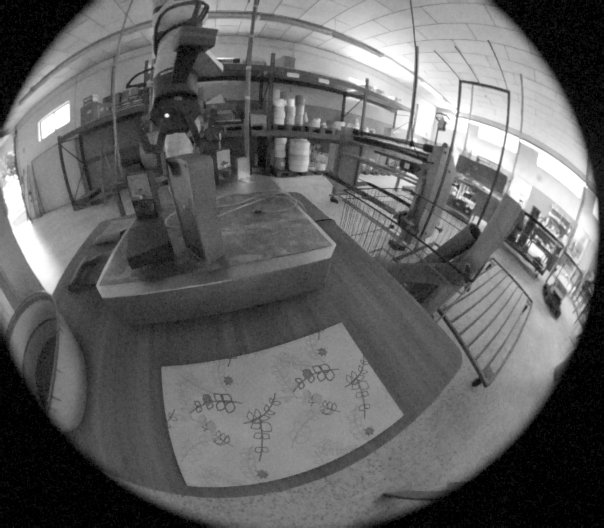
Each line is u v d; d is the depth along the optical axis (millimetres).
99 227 546
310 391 215
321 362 260
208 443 119
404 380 216
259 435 147
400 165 2055
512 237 2034
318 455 120
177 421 136
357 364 253
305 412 184
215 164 609
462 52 1338
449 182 1688
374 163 2207
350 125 4510
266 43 3212
